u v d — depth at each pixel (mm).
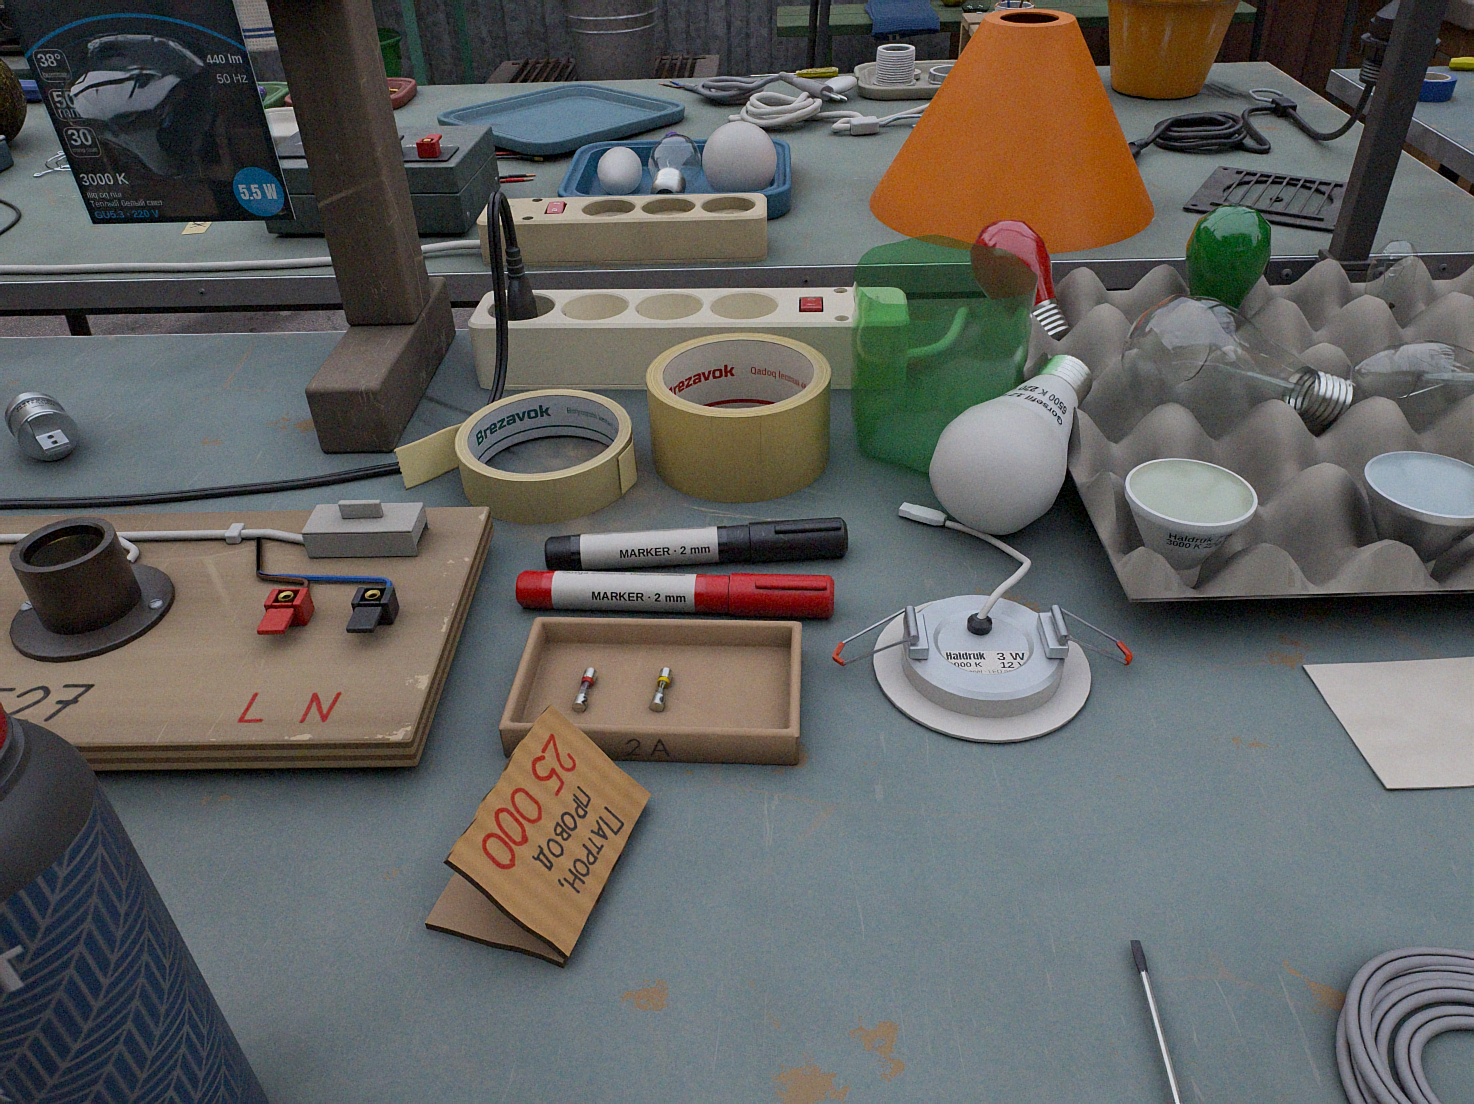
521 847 349
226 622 454
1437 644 450
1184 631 462
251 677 426
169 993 251
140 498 568
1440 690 428
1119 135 826
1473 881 359
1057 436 498
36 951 215
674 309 671
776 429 532
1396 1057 309
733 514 544
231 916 364
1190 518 434
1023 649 438
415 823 393
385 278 623
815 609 468
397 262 618
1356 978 324
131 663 435
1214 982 333
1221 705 427
